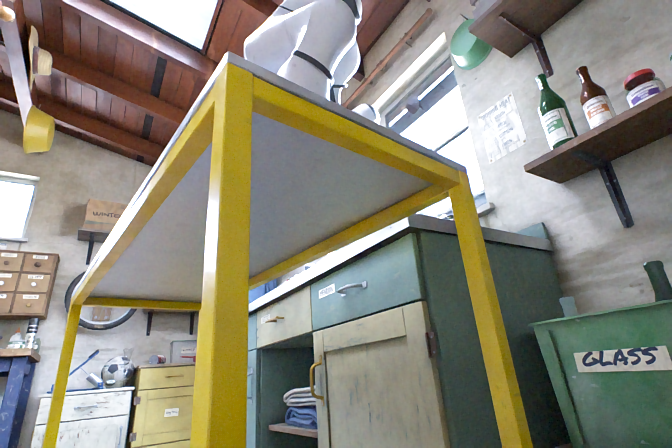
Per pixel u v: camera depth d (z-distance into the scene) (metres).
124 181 3.463
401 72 1.972
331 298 1.135
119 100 2.700
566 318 0.732
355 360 0.998
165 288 1.251
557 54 1.241
